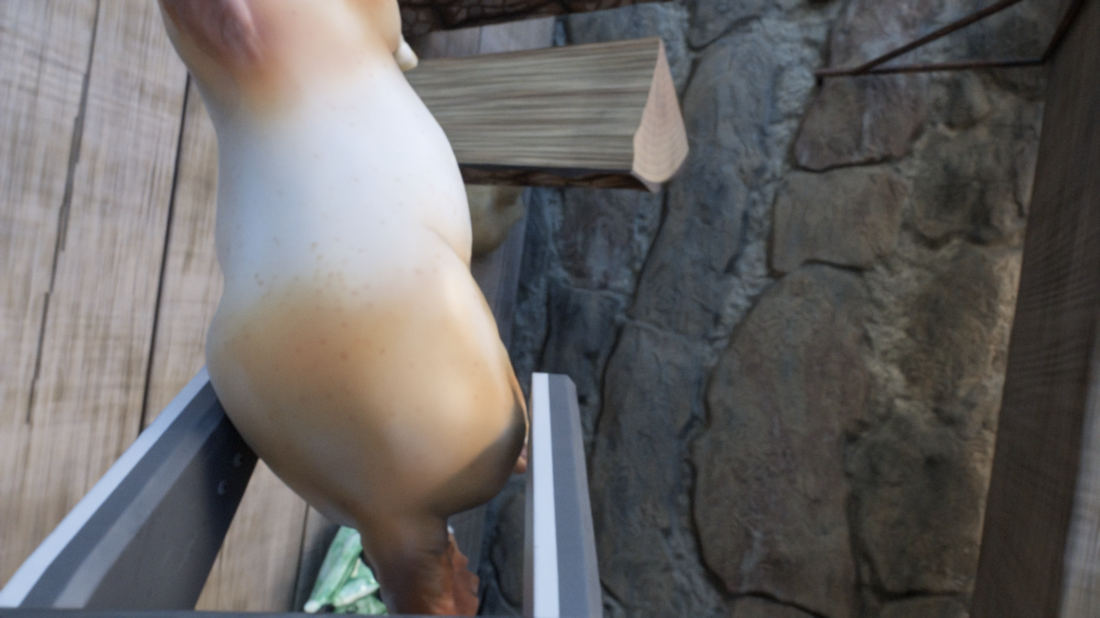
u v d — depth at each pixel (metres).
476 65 0.382
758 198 0.584
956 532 0.481
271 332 0.095
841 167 0.544
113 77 0.306
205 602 0.387
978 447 0.479
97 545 0.077
